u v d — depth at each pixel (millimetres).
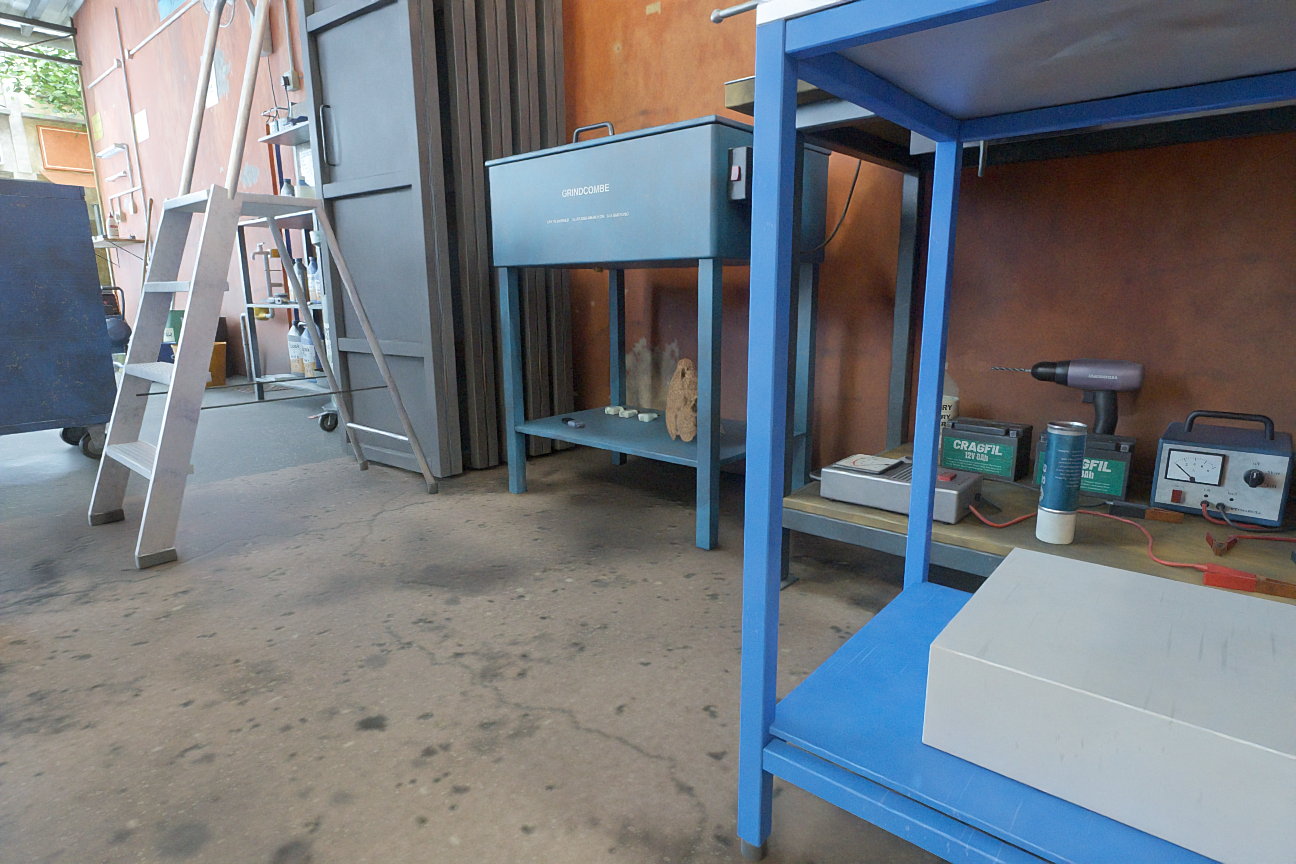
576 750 864
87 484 2083
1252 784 484
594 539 1590
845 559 1461
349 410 2353
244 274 3523
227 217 1514
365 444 2330
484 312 2104
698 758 847
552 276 2290
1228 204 1297
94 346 2305
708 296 1412
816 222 1662
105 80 5694
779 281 576
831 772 628
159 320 1736
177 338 4643
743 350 2051
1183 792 511
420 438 2147
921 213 1627
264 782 812
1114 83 710
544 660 1074
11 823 753
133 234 5608
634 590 1320
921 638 831
